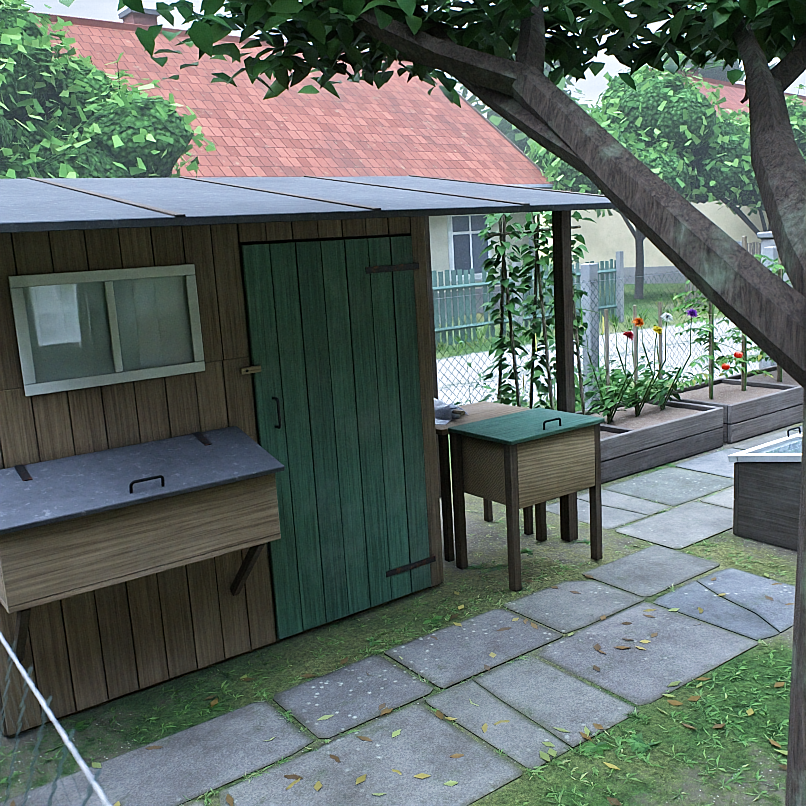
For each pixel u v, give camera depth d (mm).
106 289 3052
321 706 3147
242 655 3588
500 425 4241
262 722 3066
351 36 2220
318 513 3686
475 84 2204
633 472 5897
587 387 6852
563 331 4462
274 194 3706
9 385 2913
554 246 4419
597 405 6364
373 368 3767
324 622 3773
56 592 2738
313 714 3096
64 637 3122
